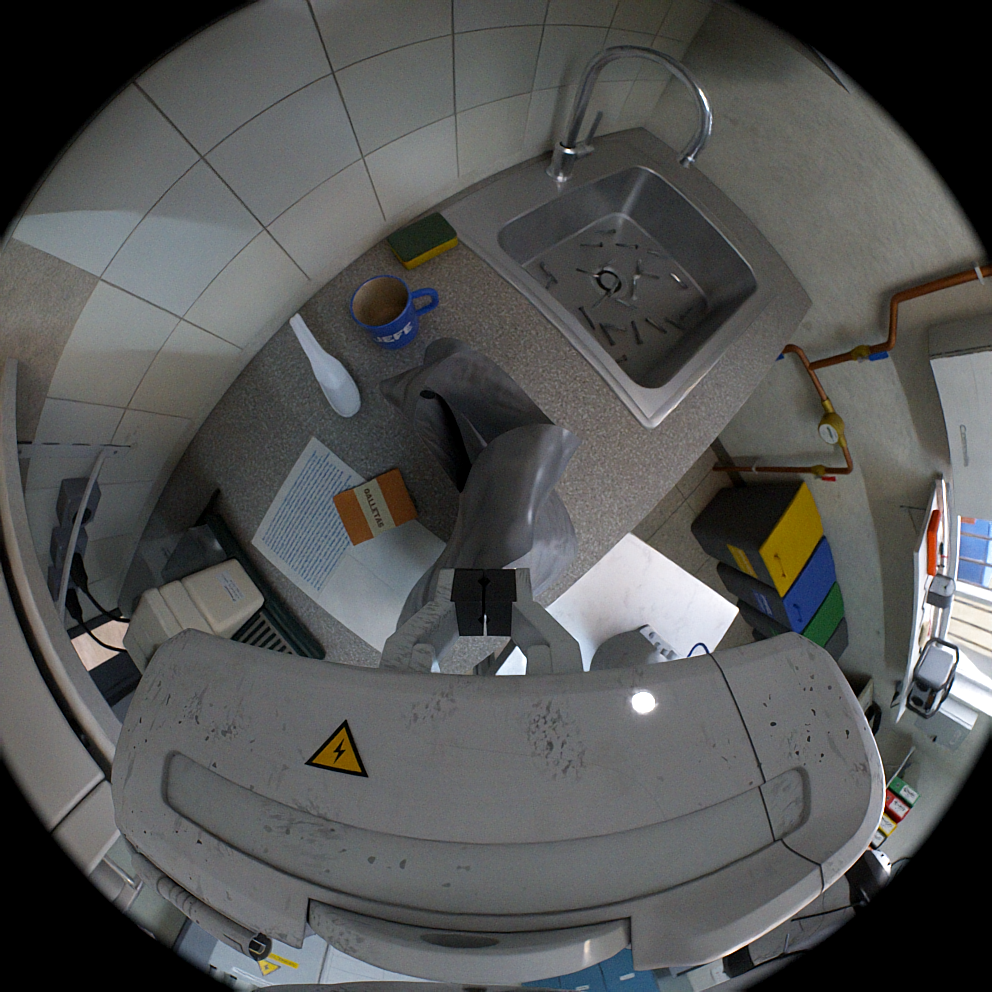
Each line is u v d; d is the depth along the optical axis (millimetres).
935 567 296
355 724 56
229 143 117
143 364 250
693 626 618
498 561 116
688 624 617
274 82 79
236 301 322
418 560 482
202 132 81
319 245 356
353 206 331
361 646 490
